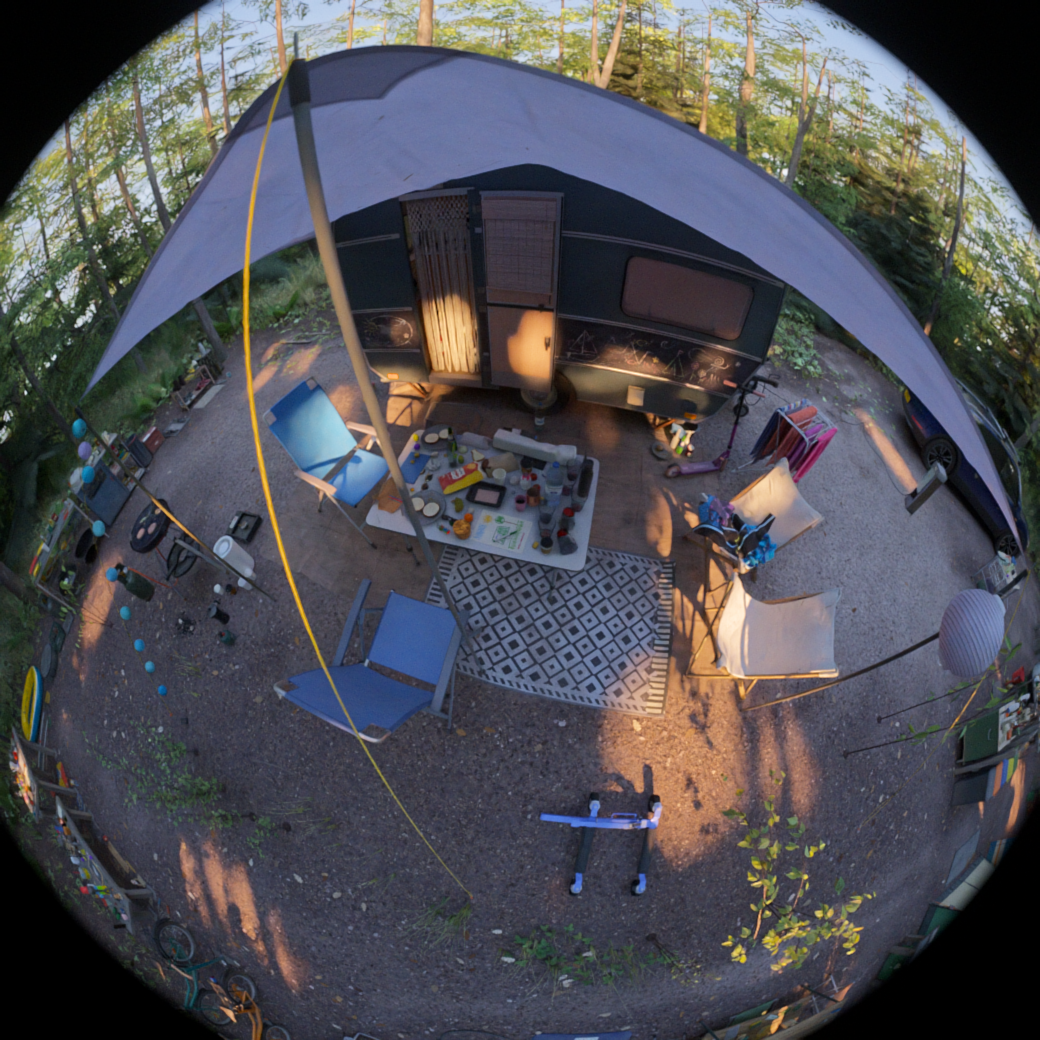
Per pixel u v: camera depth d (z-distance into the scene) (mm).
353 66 138
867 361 5345
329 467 2654
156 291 499
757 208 283
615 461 3227
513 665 2240
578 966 960
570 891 1334
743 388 2468
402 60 142
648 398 3011
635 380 2897
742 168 199
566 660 2249
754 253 500
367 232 2147
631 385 2950
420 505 2081
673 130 191
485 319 2729
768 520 2217
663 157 275
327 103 207
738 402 3491
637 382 2908
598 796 1655
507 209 1841
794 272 420
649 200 598
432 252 2357
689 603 2442
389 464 606
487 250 2148
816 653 1482
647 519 2866
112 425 4014
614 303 2370
